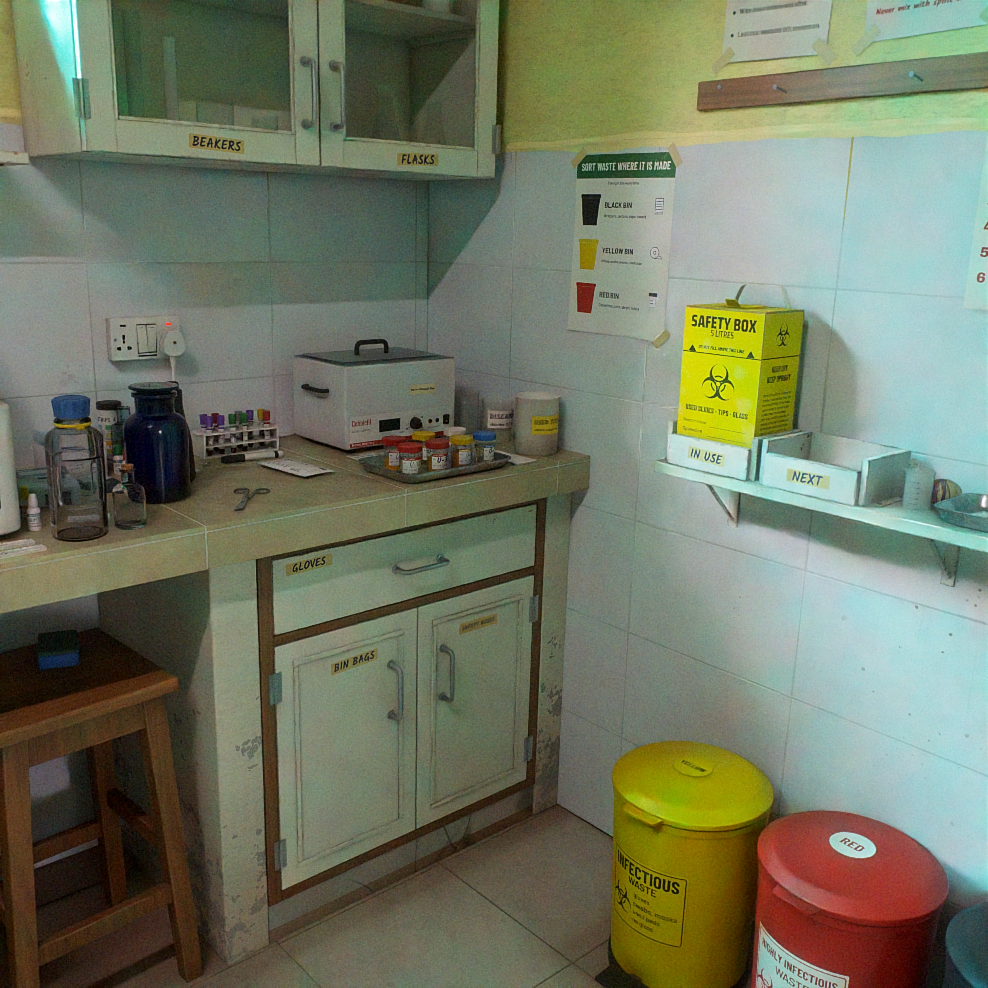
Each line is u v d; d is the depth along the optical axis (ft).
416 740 6.979
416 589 6.681
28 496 5.200
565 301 7.265
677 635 6.949
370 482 6.382
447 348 8.333
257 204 7.254
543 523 7.361
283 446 7.339
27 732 5.139
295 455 7.066
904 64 5.217
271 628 5.992
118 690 5.537
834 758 6.162
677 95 6.336
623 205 6.731
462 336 8.169
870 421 5.663
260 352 7.511
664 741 6.474
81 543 5.048
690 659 6.894
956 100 5.093
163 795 5.831
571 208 7.090
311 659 6.216
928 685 5.640
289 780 6.312
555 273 7.297
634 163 6.612
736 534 6.456
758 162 5.944
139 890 6.983
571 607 7.692
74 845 6.496
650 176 6.532
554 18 6.988
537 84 7.197
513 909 6.886
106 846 6.632
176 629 6.102
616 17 6.598
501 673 7.394
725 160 6.108
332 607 6.256
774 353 5.632
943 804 5.678
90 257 6.564
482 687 7.292
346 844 6.719
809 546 6.073
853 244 5.583
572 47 6.910
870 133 5.415
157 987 6.107
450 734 7.174
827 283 5.732
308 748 6.359
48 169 6.288
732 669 6.640
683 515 6.754
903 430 5.528
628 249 6.756
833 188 5.621
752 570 6.406
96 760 6.412
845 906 4.962
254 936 6.383
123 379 6.872
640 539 7.069
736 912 5.912
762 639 6.427
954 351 5.259
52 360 6.540
